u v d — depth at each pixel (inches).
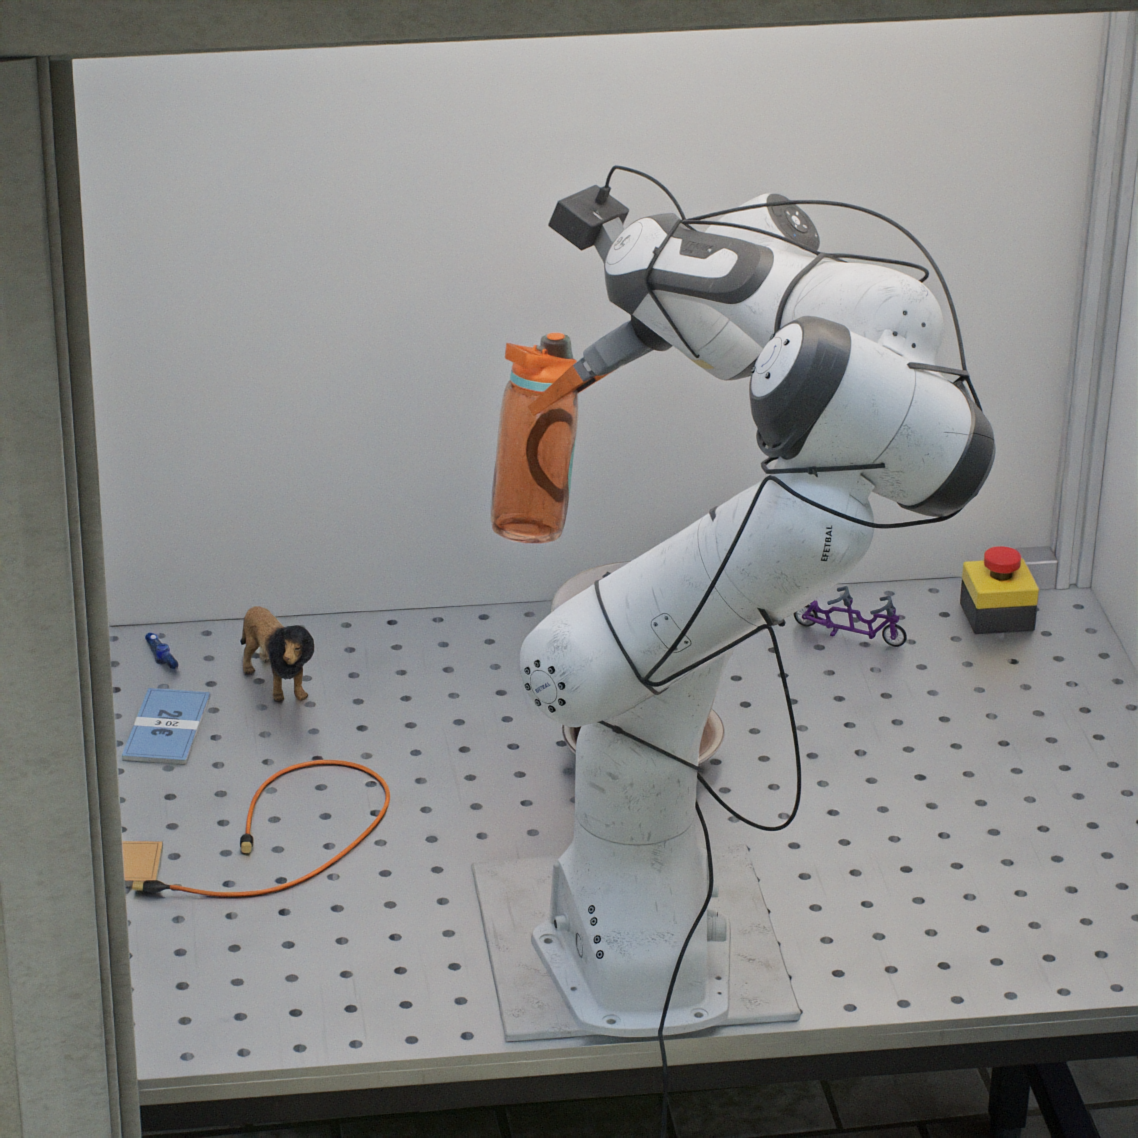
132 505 139.11
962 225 137.71
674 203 123.95
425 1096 118.28
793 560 106.98
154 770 132.38
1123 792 132.09
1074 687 138.63
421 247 134.93
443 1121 161.82
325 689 137.77
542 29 64.62
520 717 136.10
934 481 107.39
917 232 137.60
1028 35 133.80
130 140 130.92
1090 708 137.24
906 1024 119.02
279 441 138.52
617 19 64.74
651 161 134.37
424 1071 117.21
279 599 142.36
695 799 119.28
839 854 127.94
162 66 129.55
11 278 65.39
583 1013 117.96
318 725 135.39
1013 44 133.91
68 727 70.88
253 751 133.66
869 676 139.18
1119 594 141.54
